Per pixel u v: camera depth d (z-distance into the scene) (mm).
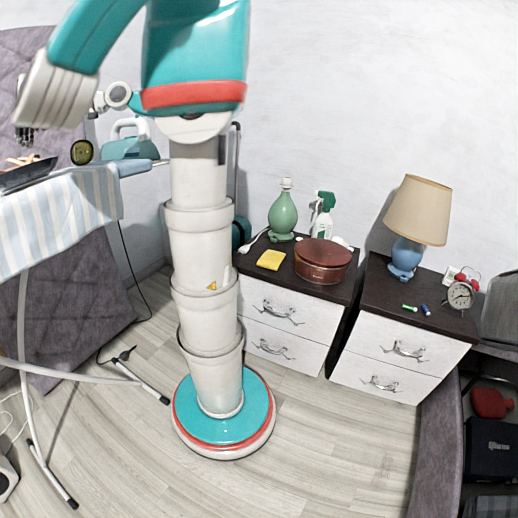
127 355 933
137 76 883
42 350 636
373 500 485
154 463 567
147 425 692
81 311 827
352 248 906
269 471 609
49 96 101
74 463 448
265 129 930
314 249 756
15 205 207
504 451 377
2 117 319
